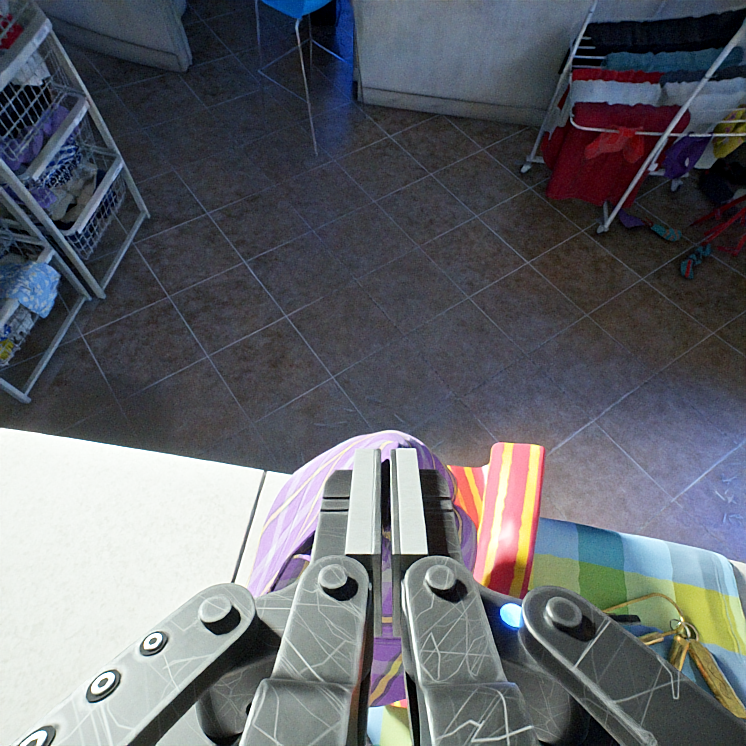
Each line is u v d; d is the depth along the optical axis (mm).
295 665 70
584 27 1750
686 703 67
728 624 413
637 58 1871
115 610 397
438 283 1919
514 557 352
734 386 1740
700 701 67
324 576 82
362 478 110
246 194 2115
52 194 1556
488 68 2245
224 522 432
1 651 386
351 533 94
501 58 2204
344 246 1995
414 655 72
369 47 2251
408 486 107
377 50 2256
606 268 1988
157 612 397
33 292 1464
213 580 409
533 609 78
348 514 105
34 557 415
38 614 396
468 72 2271
